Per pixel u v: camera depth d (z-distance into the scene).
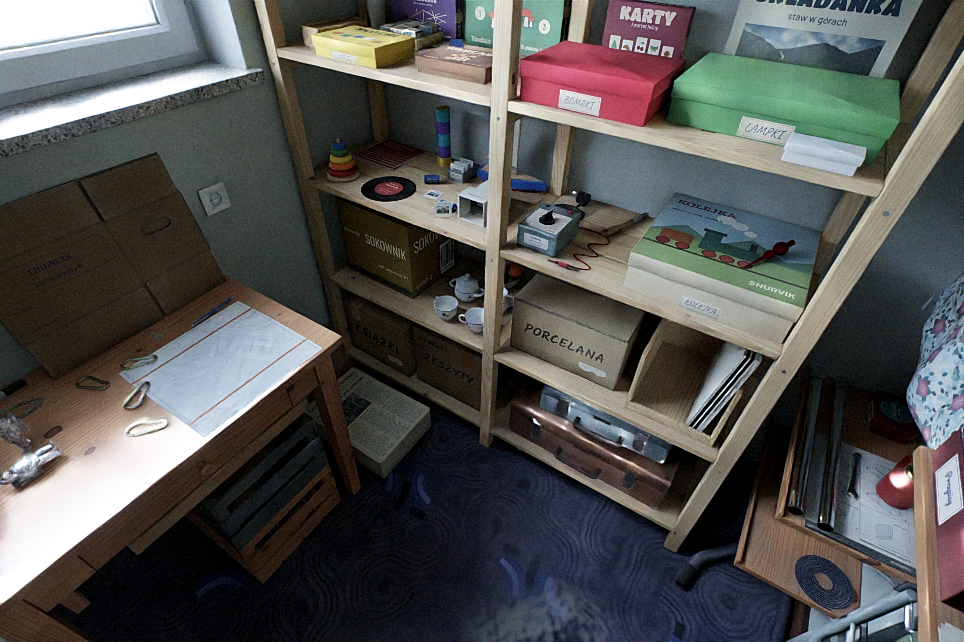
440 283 1.851
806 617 1.411
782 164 0.839
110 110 1.102
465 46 1.409
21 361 1.170
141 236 1.247
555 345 1.490
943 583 0.560
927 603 0.553
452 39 1.328
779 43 1.039
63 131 1.045
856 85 0.930
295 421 1.513
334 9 1.525
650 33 1.171
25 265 1.072
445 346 1.778
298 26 1.445
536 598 1.516
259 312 1.353
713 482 1.351
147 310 1.288
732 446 1.243
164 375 1.174
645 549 1.637
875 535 1.052
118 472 0.980
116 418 1.078
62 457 1.003
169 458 1.007
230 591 1.511
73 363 1.177
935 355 0.911
